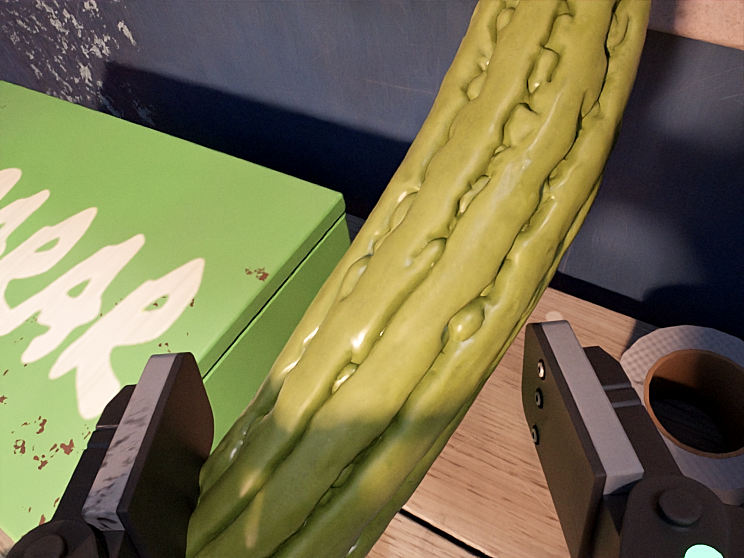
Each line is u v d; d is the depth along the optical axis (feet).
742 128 0.870
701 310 1.174
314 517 0.303
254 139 1.608
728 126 0.881
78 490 0.274
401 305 0.303
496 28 0.333
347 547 0.310
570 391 0.287
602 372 0.315
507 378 1.104
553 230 0.312
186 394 0.337
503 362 1.127
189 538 0.312
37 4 1.714
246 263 0.826
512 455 1.007
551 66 0.310
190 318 0.774
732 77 0.824
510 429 1.038
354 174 1.479
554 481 0.310
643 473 0.256
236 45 1.365
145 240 0.881
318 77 1.298
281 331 0.880
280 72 1.352
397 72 1.167
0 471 0.658
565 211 0.314
